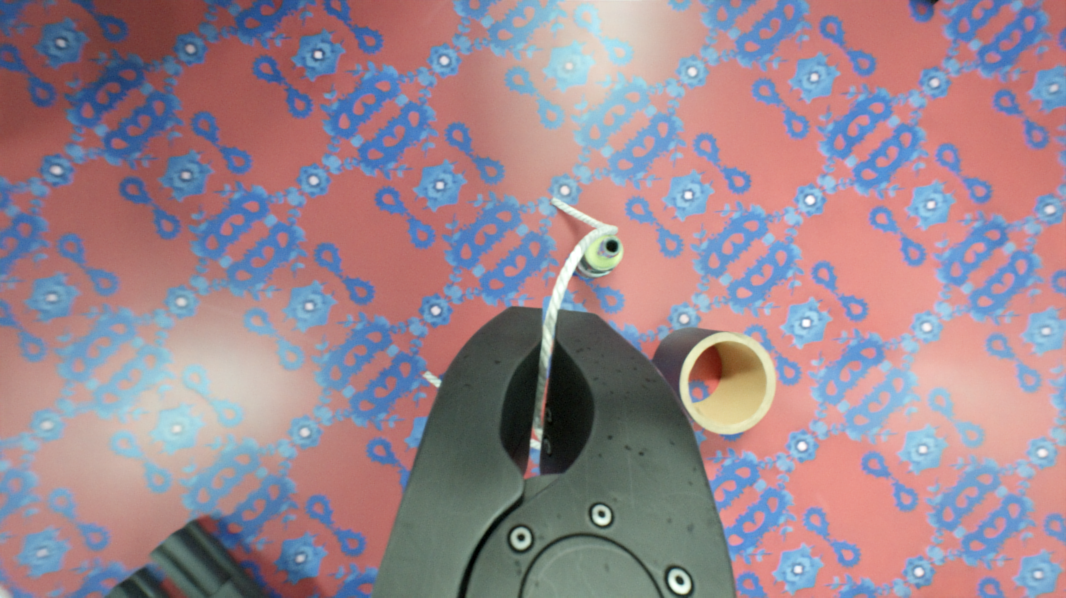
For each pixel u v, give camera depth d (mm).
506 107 274
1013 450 281
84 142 269
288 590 271
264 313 271
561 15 275
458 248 274
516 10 274
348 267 272
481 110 274
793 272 278
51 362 268
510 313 145
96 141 269
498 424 95
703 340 226
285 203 271
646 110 276
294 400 271
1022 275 281
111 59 269
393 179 273
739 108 277
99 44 269
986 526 280
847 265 279
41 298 268
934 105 280
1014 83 281
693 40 277
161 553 250
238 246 271
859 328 279
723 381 272
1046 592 281
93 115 269
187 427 270
